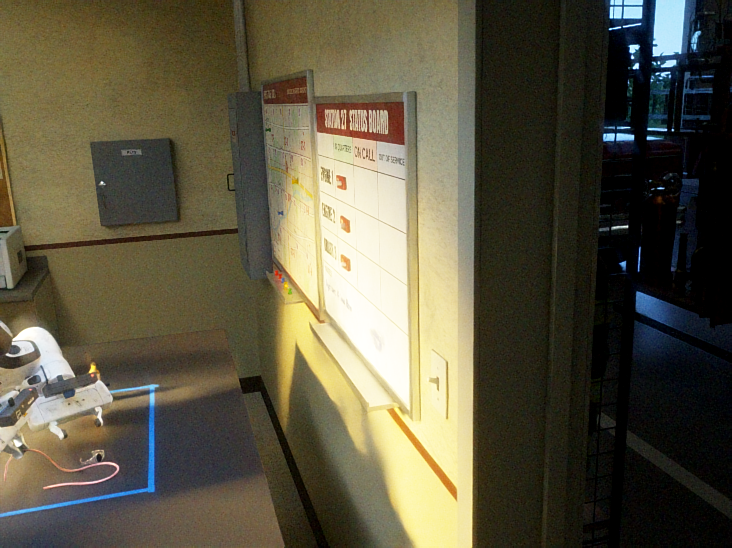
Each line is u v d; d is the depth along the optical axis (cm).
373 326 163.5
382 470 173.6
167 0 358.4
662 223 399.8
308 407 268.9
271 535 134.5
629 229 183.5
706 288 363.8
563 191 106.0
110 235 376.9
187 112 373.9
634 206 181.1
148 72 363.6
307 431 276.9
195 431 178.5
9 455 169.3
